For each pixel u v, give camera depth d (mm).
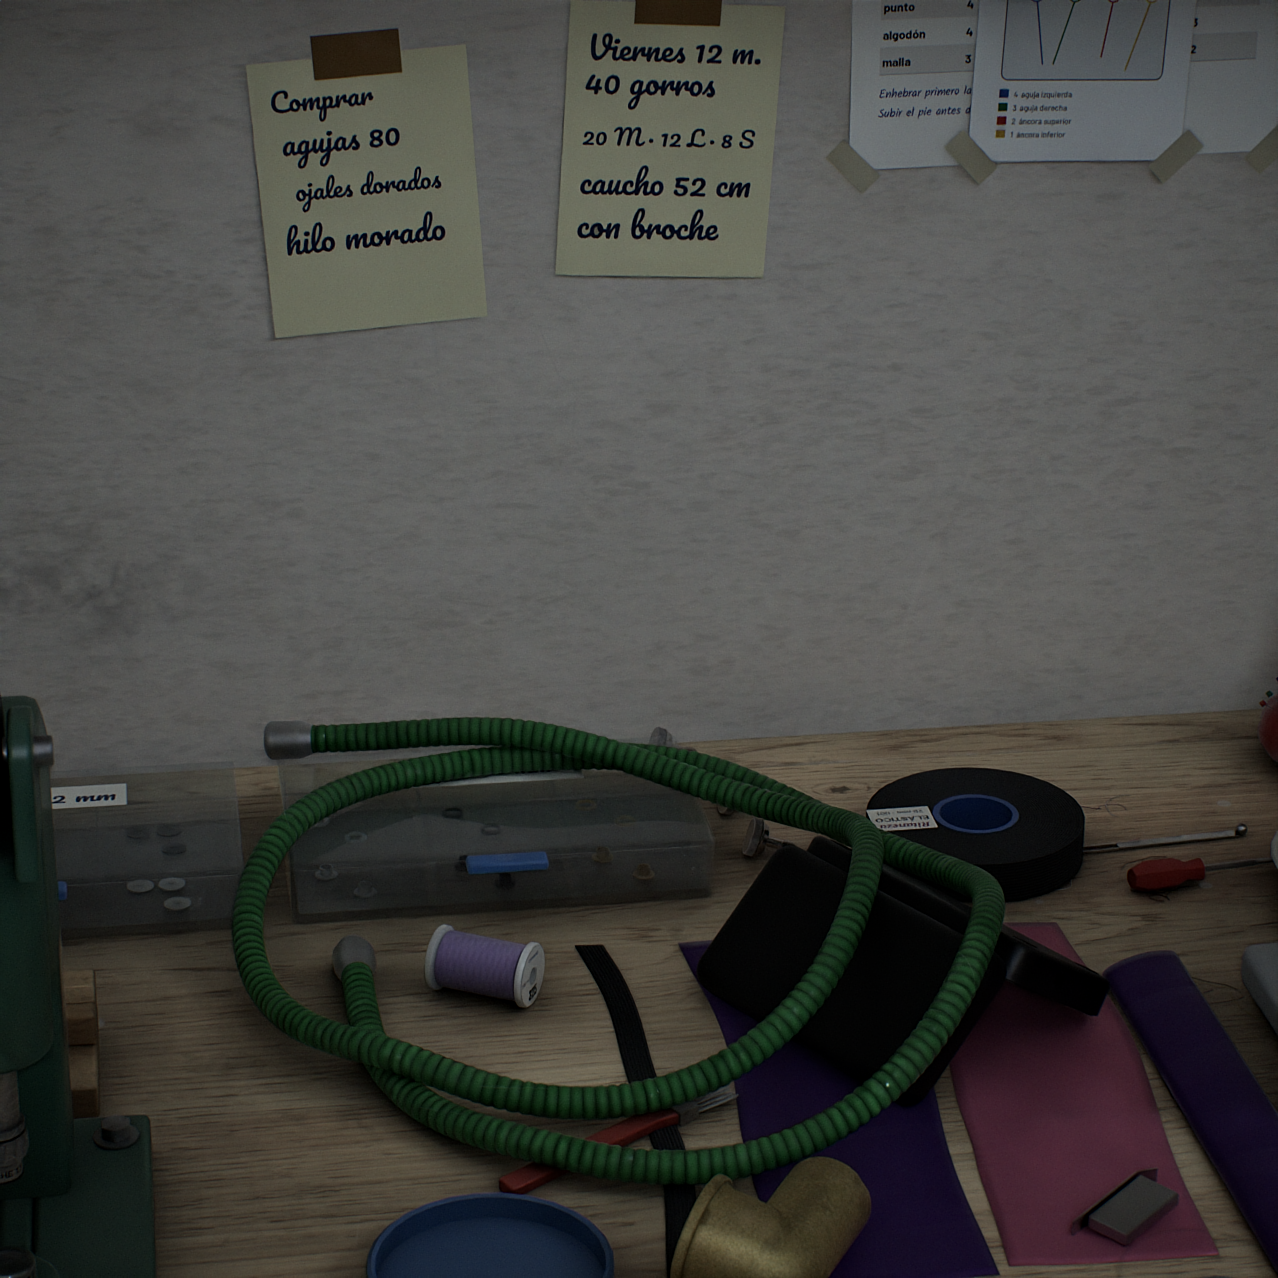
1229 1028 1347
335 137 1468
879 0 1482
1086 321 1564
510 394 1532
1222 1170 1239
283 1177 1235
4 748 1029
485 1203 1204
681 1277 1150
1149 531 1615
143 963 1386
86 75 1440
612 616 1587
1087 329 1566
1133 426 1590
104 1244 1160
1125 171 1536
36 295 1477
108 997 1359
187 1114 1275
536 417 1539
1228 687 1658
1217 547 1625
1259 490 1616
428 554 1559
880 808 1488
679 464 1560
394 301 1503
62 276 1475
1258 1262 1191
